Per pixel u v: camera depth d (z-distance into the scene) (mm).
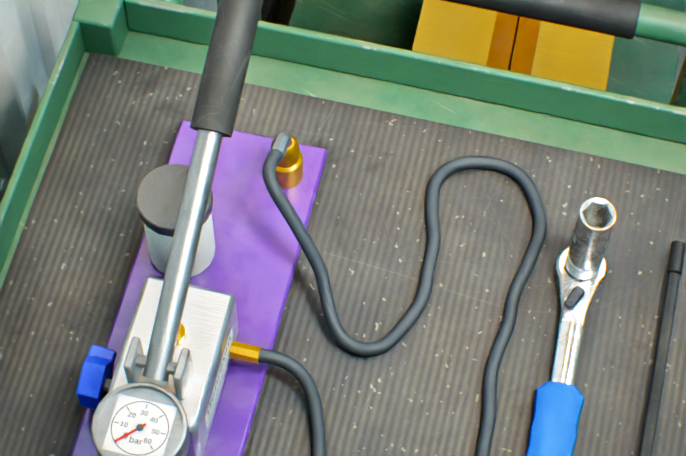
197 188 915
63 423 984
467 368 1006
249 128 1088
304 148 1067
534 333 1018
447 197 1064
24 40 1222
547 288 1033
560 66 1720
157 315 913
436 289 1032
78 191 1063
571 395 980
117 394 910
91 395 944
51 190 1063
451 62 1073
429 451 980
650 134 1086
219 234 1035
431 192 1057
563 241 1050
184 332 939
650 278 1038
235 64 917
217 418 975
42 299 1025
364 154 1079
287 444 980
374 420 989
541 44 1734
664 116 1064
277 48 1102
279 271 1023
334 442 982
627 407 995
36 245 1043
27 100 1196
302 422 987
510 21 1747
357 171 1073
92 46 1110
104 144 1080
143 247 1030
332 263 1040
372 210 1059
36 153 1053
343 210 1059
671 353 1013
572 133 1092
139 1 1094
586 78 1714
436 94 1105
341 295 1029
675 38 1119
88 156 1076
